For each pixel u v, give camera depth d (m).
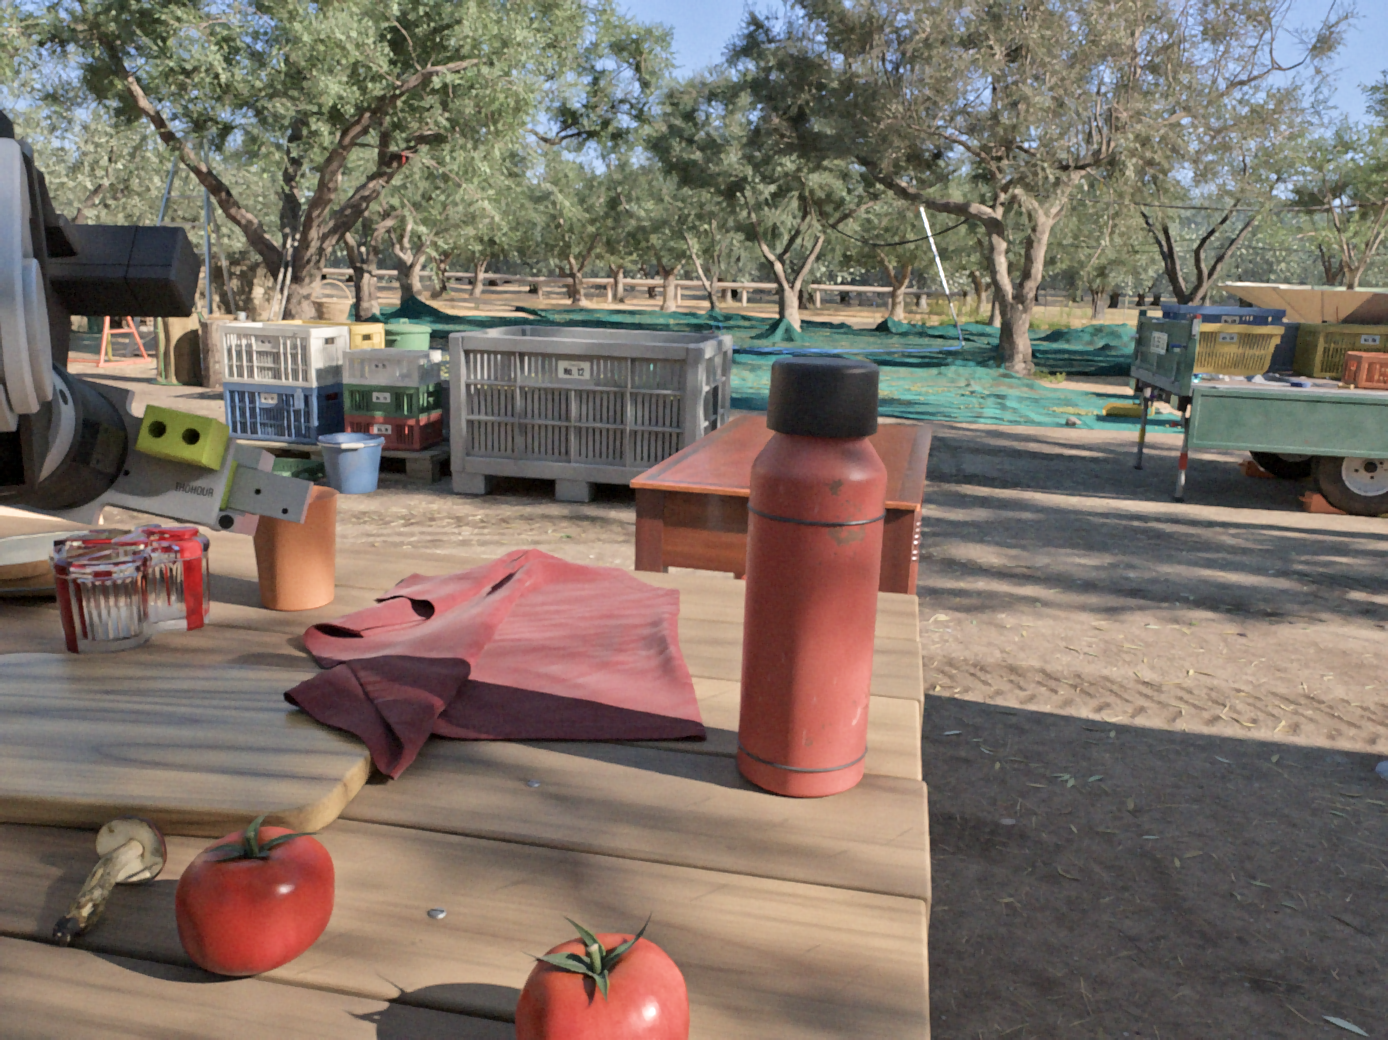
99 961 0.463
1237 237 20.495
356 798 0.613
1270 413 5.217
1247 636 3.379
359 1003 0.443
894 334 21.620
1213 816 2.202
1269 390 5.237
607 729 0.712
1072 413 9.214
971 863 1.988
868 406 0.592
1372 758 2.507
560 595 1.004
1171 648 3.239
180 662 0.761
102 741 0.633
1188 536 4.742
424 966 0.468
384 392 5.304
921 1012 0.450
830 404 0.582
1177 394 5.417
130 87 10.465
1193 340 5.253
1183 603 3.711
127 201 20.810
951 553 4.292
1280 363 6.317
